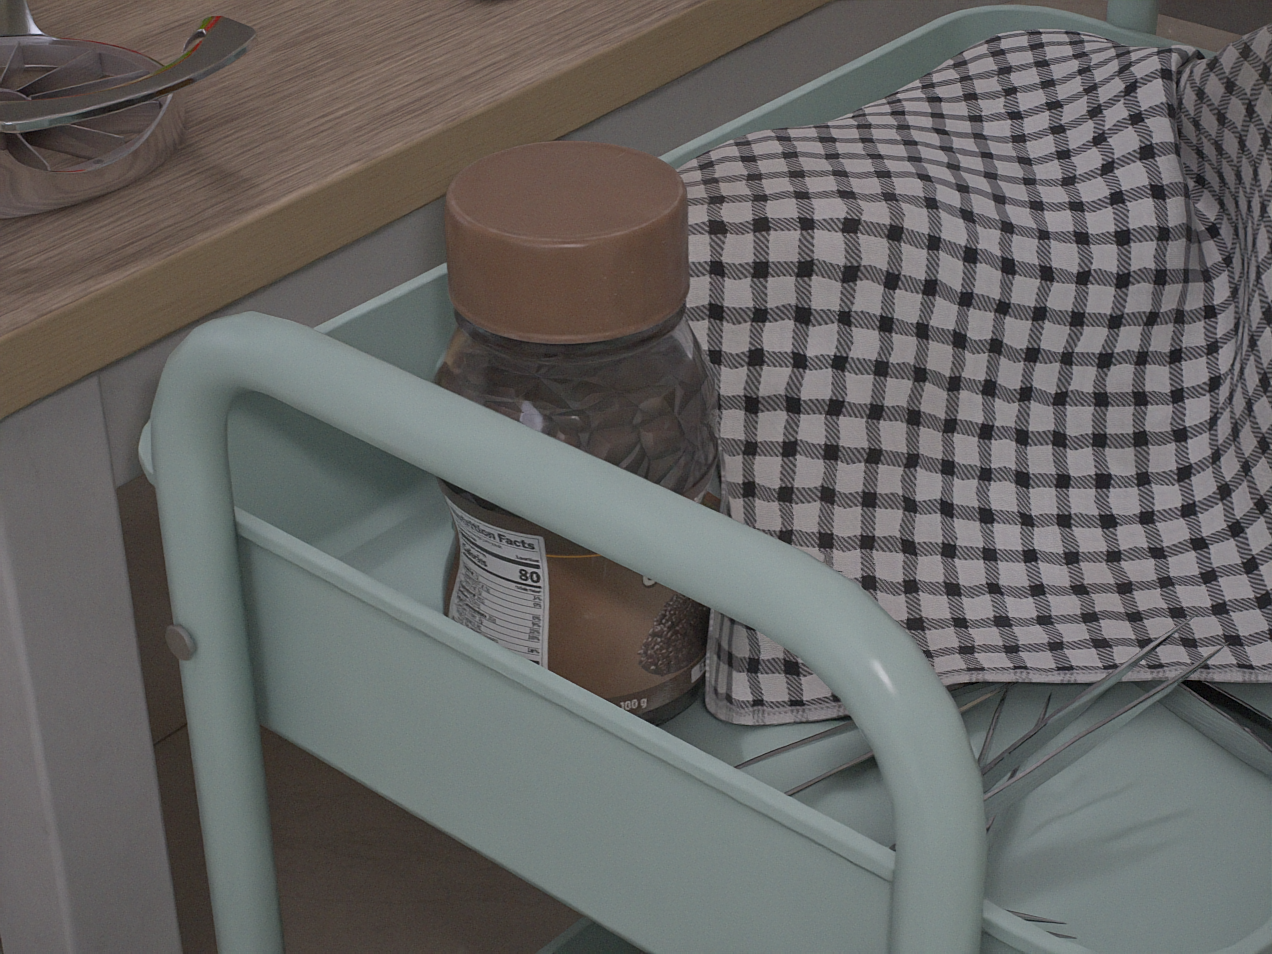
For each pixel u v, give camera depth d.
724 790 0.535
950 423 0.695
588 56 0.815
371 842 1.627
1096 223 0.703
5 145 0.755
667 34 0.843
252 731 0.648
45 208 0.721
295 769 1.691
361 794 1.668
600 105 0.828
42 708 0.768
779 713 0.661
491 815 0.604
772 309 0.675
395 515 0.747
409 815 1.649
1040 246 0.696
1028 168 0.720
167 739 1.721
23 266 0.694
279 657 0.640
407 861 1.611
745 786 0.531
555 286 0.584
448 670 0.591
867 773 0.643
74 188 0.723
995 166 0.717
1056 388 0.707
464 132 0.779
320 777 1.684
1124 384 0.712
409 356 0.732
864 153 0.704
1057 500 0.705
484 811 0.606
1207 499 0.701
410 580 0.720
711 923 0.563
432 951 1.540
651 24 0.837
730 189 0.687
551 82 0.804
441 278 0.731
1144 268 0.702
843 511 0.686
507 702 0.581
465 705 0.593
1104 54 0.749
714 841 0.550
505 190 0.603
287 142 0.761
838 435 0.684
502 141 0.794
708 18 0.859
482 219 0.590
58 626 0.762
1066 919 0.596
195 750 0.650
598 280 0.585
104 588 0.772
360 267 0.827
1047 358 0.702
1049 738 0.613
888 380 0.685
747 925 0.554
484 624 0.637
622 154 0.620
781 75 0.982
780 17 0.892
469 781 0.605
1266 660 0.664
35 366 0.673
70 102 0.681
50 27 0.840
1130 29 0.880
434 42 0.826
